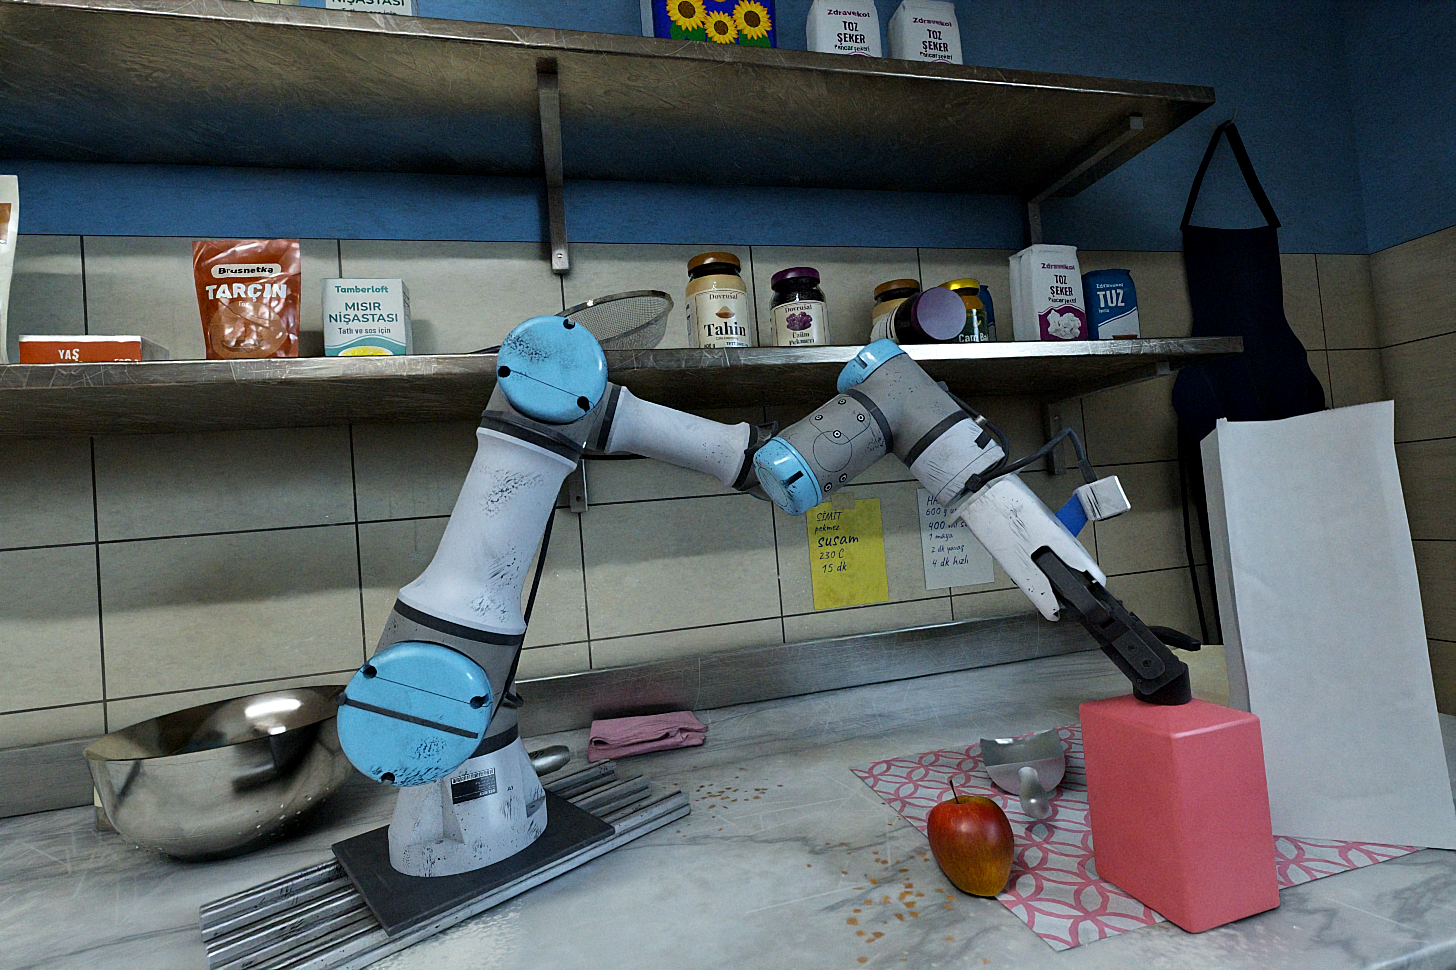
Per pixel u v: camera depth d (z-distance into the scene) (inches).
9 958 19.37
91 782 31.34
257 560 34.19
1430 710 18.87
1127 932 16.47
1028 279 38.09
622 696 37.24
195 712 29.20
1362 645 19.51
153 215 33.94
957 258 44.78
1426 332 50.53
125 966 18.51
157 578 33.13
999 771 24.28
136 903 21.90
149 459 33.32
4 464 31.93
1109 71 48.60
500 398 17.97
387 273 36.39
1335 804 19.63
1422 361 50.89
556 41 28.18
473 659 16.94
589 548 38.11
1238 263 50.07
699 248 40.60
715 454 23.17
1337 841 19.57
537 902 19.98
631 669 37.44
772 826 23.54
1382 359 53.36
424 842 20.40
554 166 35.89
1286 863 18.69
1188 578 47.79
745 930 17.81
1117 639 17.42
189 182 34.40
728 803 25.70
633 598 38.53
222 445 34.10
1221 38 51.28
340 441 35.39
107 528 32.75
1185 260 49.29
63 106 29.16
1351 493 19.64
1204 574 48.14
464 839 20.16
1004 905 17.95
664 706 37.75
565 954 17.44
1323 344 52.02
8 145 31.50
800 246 42.16
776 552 40.70
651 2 32.91
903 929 17.30
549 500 18.57
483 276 37.56
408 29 26.80
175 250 34.08
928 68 32.35
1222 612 21.95
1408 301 51.46
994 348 32.36
